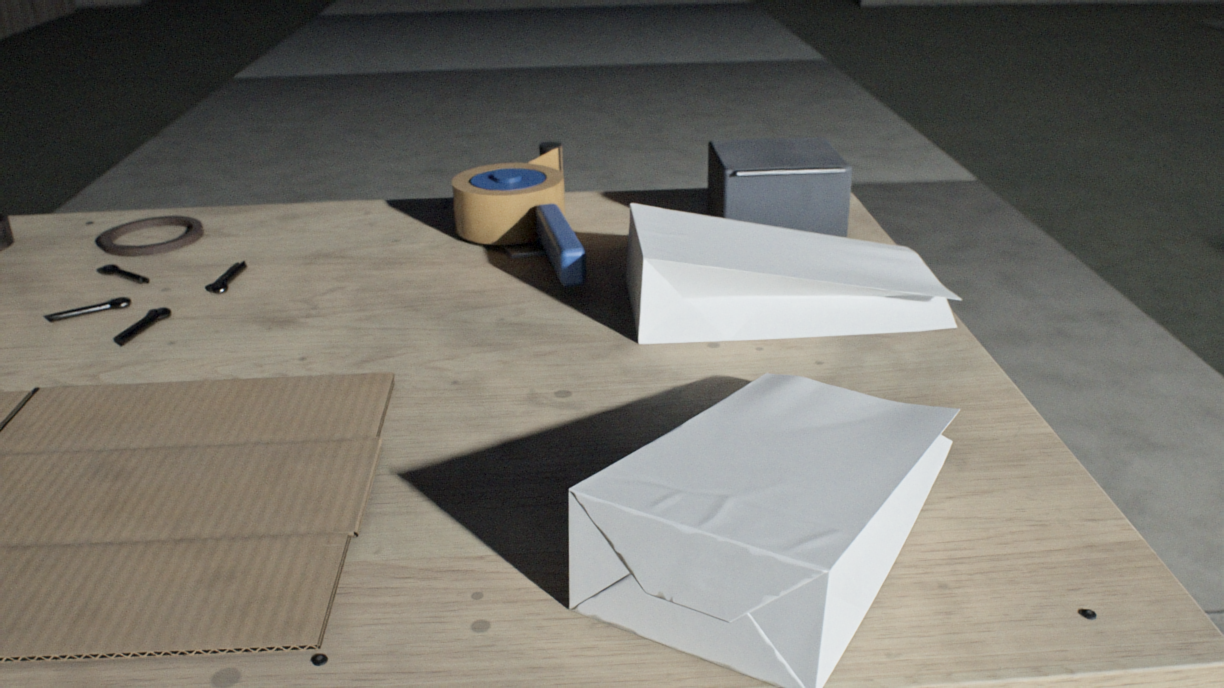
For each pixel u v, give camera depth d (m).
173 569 0.545
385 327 0.833
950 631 0.503
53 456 0.649
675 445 0.563
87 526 0.580
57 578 0.538
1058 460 0.639
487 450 0.662
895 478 0.536
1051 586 0.531
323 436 0.667
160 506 0.598
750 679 0.477
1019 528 0.577
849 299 0.823
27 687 0.477
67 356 0.796
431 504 0.609
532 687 0.475
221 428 0.678
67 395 0.722
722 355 0.778
